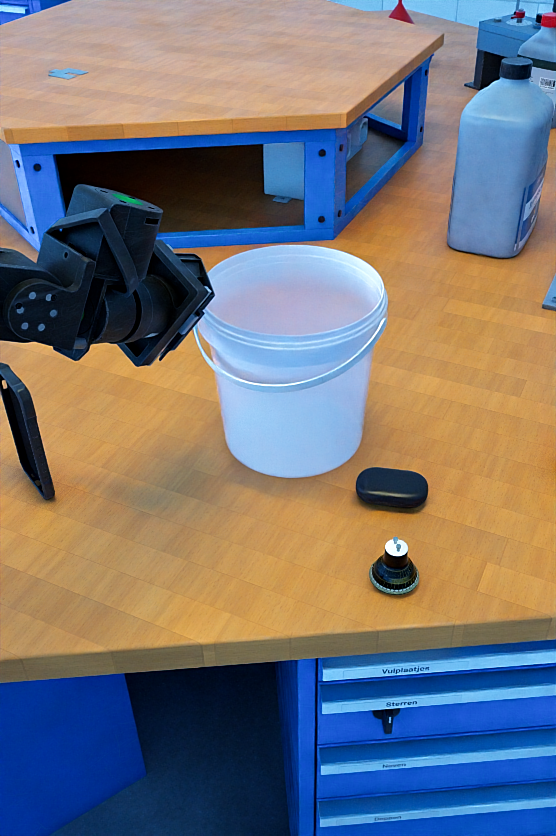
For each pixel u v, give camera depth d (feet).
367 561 2.814
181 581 2.763
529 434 3.325
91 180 5.510
